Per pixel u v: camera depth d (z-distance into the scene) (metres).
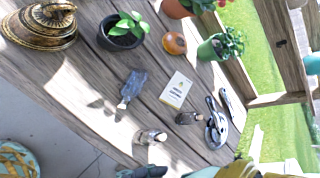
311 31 0.572
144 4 0.391
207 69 0.596
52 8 0.152
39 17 0.159
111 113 0.266
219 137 0.534
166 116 0.379
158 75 0.387
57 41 0.197
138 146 0.296
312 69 0.531
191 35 0.552
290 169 1.081
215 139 0.518
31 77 0.175
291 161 1.133
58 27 0.178
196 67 0.538
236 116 0.718
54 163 0.514
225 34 0.540
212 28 0.648
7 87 0.448
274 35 0.611
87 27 0.257
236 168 0.091
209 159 0.480
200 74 0.549
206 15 0.618
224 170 0.093
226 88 0.702
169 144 0.365
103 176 0.661
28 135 0.469
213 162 0.494
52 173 0.500
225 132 0.584
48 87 0.190
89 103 0.237
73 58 0.229
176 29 0.487
